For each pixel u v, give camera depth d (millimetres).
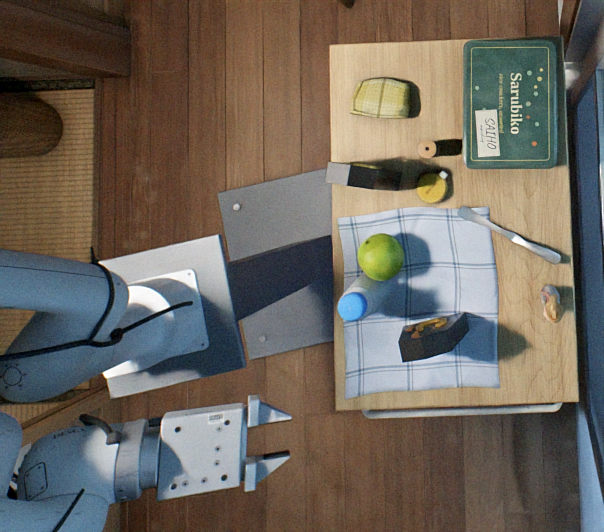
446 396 939
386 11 1698
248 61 1691
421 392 940
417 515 1599
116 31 1638
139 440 642
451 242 956
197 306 957
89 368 760
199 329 962
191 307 942
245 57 1692
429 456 1609
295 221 1645
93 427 646
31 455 610
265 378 1628
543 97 916
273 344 1621
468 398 939
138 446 637
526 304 949
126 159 1673
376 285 908
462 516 1598
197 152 1674
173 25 1700
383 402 940
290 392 1624
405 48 980
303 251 1440
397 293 951
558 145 966
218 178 1668
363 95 954
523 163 909
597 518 1590
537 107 914
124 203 1665
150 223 1660
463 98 918
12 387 687
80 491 596
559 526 1594
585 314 1552
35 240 1660
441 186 950
